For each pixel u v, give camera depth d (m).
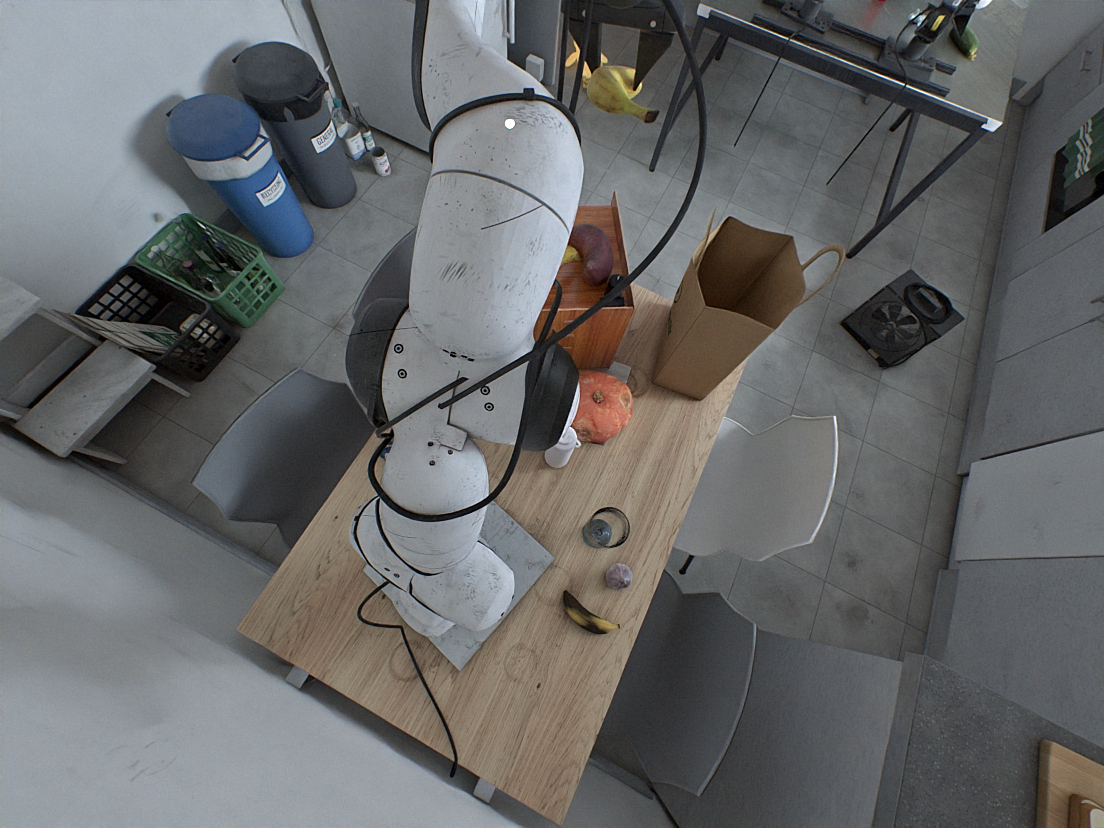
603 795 1.198
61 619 0.701
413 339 0.362
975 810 0.724
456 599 0.562
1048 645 1.260
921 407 2.010
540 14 2.232
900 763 0.743
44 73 1.305
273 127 1.743
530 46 2.387
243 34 1.726
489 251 0.280
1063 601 1.277
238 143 1.528
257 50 1.651
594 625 0.904
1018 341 1.868
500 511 0.980
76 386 1.519
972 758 0.748
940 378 2.068
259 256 1.764
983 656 1.405
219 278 1.972
